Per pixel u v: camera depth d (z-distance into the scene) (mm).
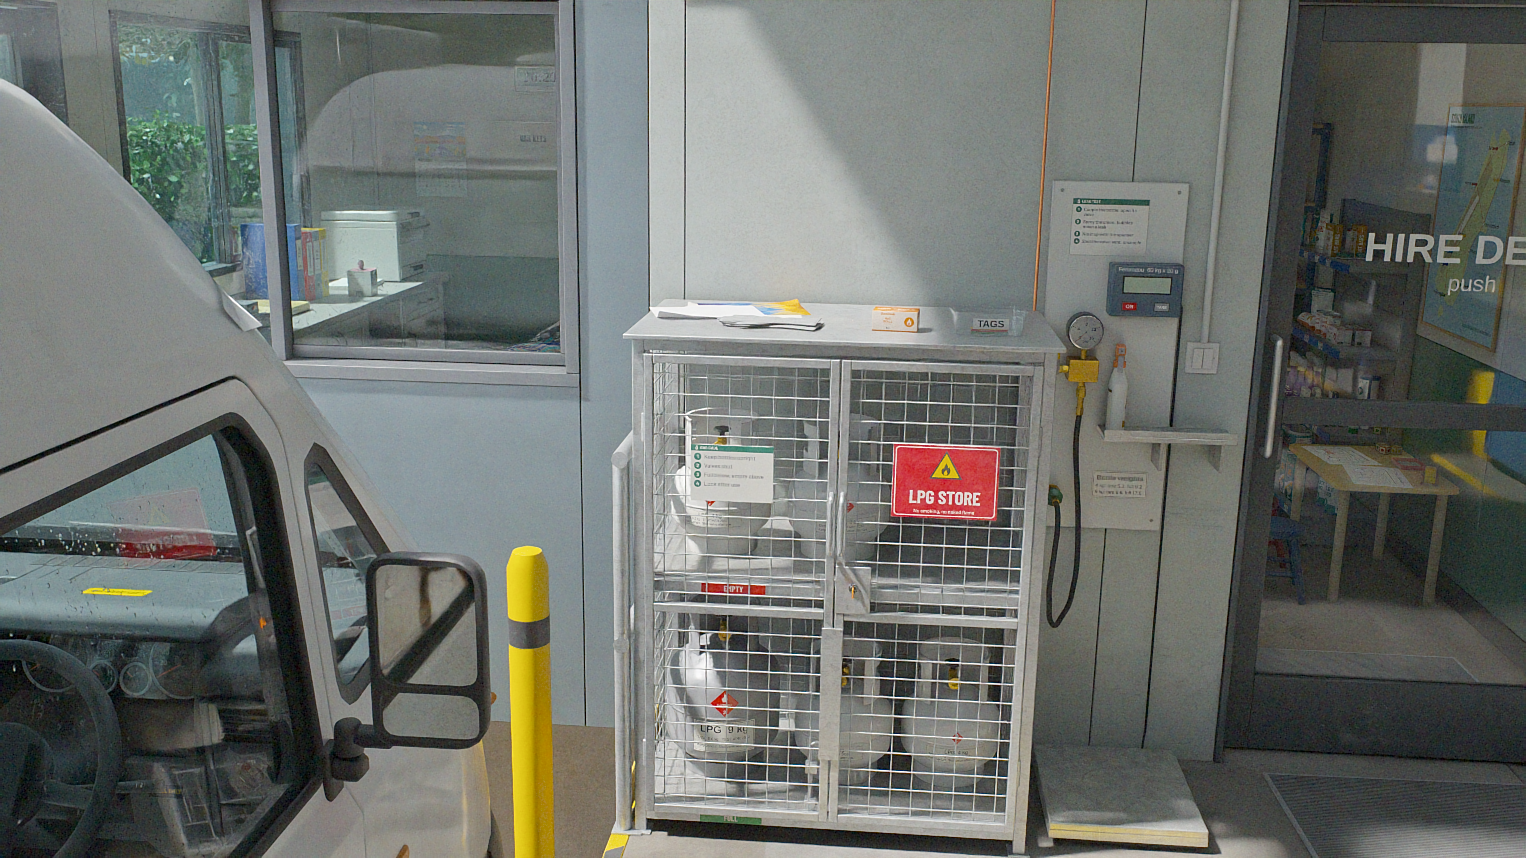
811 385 3759
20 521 1348
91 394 1490
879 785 3612
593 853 4185
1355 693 3933
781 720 3994
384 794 2149
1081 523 3793
